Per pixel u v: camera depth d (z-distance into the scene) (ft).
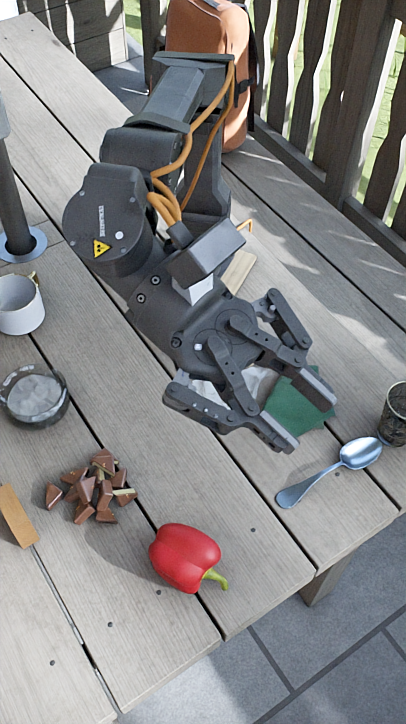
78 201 1.496
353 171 6.372
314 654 4.840
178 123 1.807
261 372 3.327
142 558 2.764
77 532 2.825
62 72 4.864
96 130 4.465
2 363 3.332
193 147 2.879
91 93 4.715
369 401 3.237
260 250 3.829
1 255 3.763
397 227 6.333
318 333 3.479
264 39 6.752
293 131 7.038
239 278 3.649
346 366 3.358
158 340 1.659
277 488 2.960
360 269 5.094
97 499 2.914
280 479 2.986
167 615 2.632
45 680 2.487
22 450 3.048
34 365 3.328
